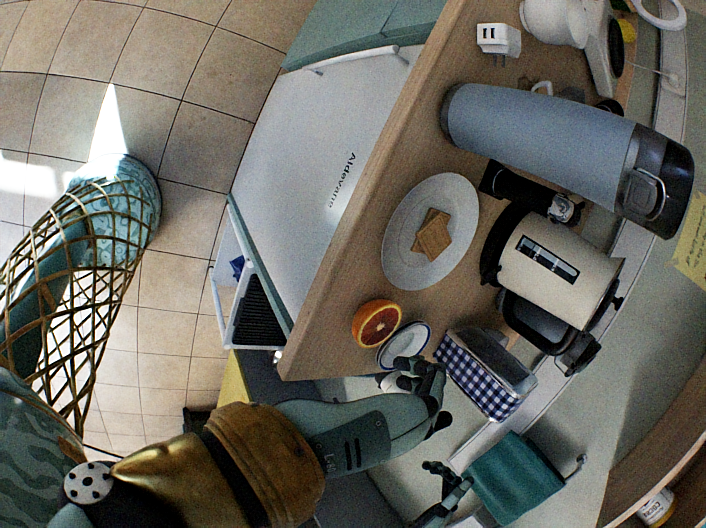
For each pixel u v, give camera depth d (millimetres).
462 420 753
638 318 427
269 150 717
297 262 474
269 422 100
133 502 52
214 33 703
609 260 317
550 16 200
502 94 209
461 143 273
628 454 341
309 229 459
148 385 1278
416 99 257
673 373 317
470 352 473
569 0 184
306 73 632
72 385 262
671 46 235
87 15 391
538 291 387
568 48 316
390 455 128
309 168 499
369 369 467
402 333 429
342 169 412
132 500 53
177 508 63
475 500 630
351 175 391
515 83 304
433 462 289
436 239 354
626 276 444
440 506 237
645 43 329
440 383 167
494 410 420
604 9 230
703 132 250
